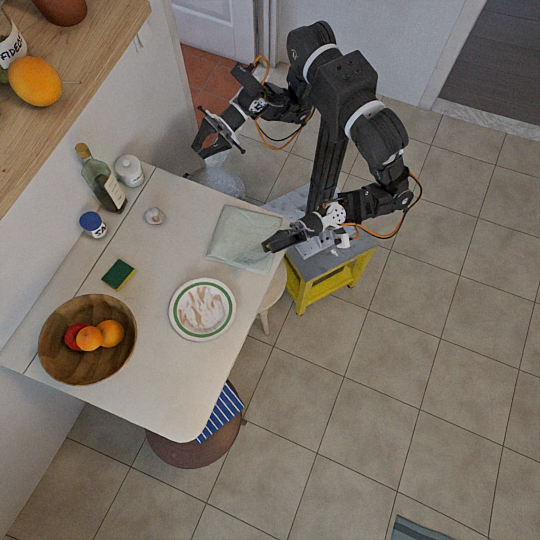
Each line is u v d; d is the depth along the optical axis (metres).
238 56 2.642
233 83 2.631
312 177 1.464
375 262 2.231
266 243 1.098
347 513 1.832
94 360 1.288
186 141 1.904
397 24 2.221
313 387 2.006
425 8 2.113
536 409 1.989
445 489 1.870
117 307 1.294
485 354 2.070
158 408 1.248
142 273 1.393
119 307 1.288
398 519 1.824
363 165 2.438
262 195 2.365
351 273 2.047
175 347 1.310
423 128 2.527
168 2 1.433
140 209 1.474
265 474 1.878
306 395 1.993
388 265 2.225
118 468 1.884
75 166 1.292
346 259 1.720
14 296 1.265
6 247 1.165
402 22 2.204
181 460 1.478
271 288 1.697
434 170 2.428
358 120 1.047
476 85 2.634
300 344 2.076
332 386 2.009
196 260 1.411
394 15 2.191
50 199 1.247
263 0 2.325
